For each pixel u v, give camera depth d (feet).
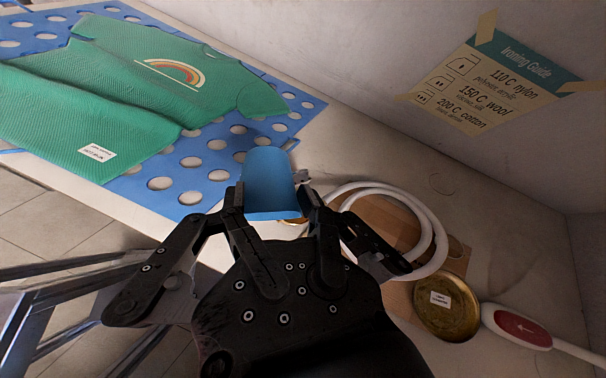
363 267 0.331
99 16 1.193
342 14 0.980
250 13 1.183
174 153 0.902
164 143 0.904
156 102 0.993
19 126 0.779
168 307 0.204
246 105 1.139
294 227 0.887
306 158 1.097
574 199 1.334
